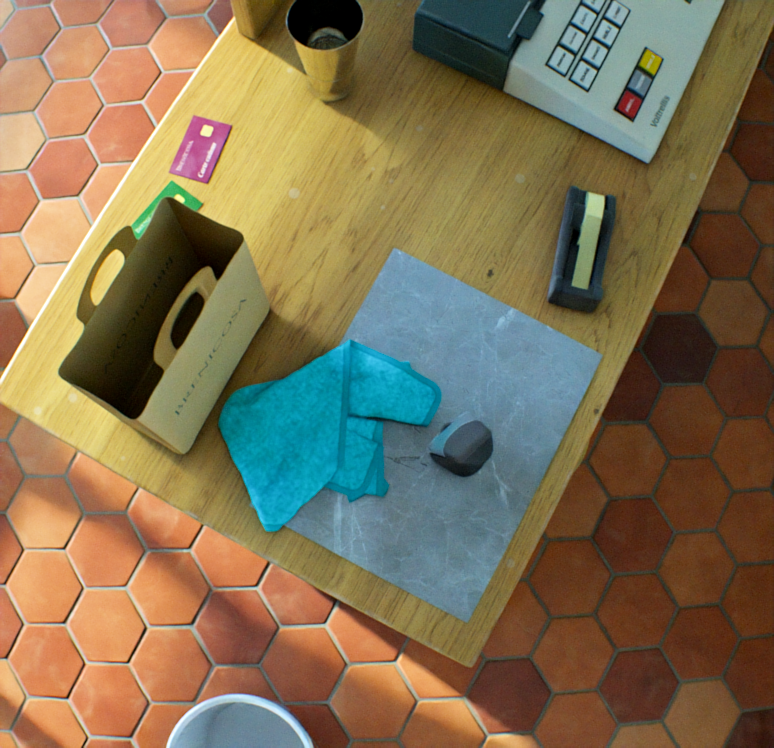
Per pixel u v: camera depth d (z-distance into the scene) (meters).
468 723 1.937
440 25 1.160
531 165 1.215
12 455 2.054
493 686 1.954
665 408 2.085
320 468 1.107
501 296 1.177
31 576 1.996
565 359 1.159
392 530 1.114
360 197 1.204
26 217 2.177
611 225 1.147
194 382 1.019
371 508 1.119
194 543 2.018
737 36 1.265
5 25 2.299
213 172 1.211
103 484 2.042
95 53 2.274
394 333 1.165
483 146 1.221
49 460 2.052
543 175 1.212
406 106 1.233
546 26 1.172
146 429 0.955
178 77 2.257
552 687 1.954
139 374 1.138
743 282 2.150
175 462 1.131
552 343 1.163
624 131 1.178
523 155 1.218
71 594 1.989
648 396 2.090
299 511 1.118
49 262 2.152
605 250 1.153
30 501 2.032
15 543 2.011
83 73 2.262
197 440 1.136
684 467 2.056
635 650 1.971
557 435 1.139
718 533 2.026
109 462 1.130
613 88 1.182
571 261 1.164
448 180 1.210
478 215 1.200
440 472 1.129
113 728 1.927
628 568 2.008
